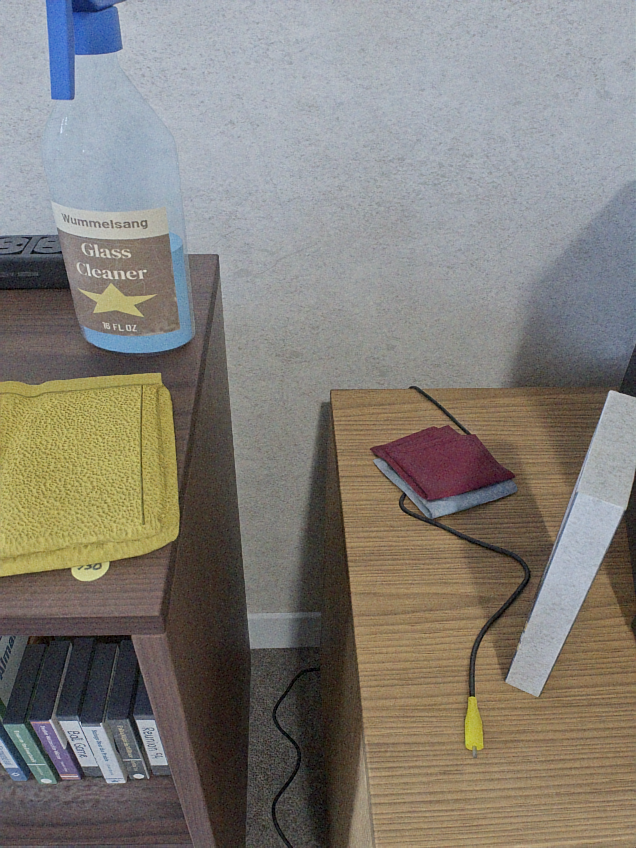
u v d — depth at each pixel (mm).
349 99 612
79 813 537
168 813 539
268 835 920
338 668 660
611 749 429
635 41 588
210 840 510
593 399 729
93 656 539
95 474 363
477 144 643
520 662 444
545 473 635
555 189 674
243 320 755
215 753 535
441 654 483
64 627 322
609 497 343
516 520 587
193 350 497
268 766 996
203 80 595
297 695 1087
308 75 597
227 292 732
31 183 646
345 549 564
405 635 495
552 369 818
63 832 525
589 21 576
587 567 370
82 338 508
